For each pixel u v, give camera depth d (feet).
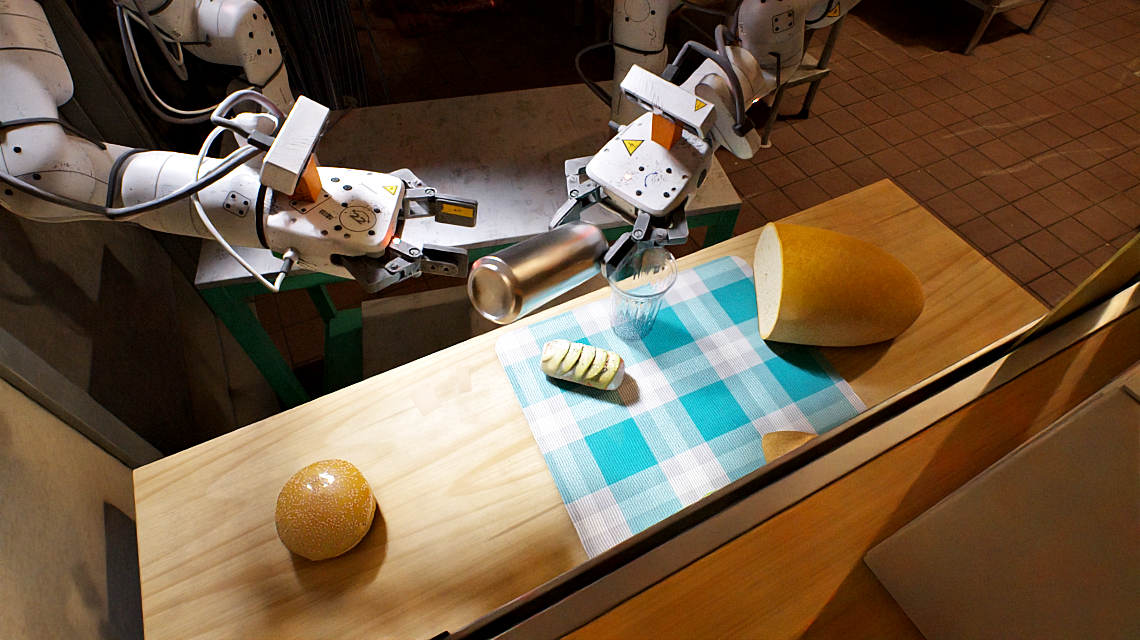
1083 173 8.238
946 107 9.121
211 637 1.973
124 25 2.442
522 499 2.282
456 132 3.940
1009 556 0.525
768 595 0.697
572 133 3.967
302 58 5.365
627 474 2.339
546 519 2.238
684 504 2.273
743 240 3.154
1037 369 0.900
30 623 1.732
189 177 1.609
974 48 10.215
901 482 0.786
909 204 3.362
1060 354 0.919
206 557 2.124
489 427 2.460
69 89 1.654
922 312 2.891
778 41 2.102
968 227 7.523
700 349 2.707
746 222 7.473
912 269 3.061
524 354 2.666
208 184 1.521
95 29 4.410
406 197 1.818
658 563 0.716
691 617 0.681
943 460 0.806
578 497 2.278
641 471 2.348
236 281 3.156
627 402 2.532
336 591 2.068
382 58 9.530
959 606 0.605
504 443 2.419
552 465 2.353
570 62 9.612
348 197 1.719
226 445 2.382
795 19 2.056
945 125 8.836
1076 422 0.427
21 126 1.506
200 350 5.384
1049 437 0.449
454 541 2.181
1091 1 11.405
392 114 4.041
